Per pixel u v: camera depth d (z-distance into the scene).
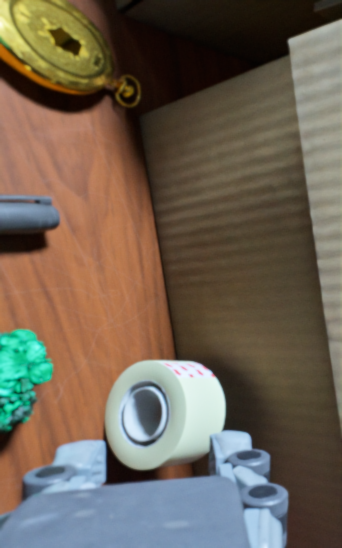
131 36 0.270
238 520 0.077
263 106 0.220
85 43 0.235
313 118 0.189
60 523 0.075
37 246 0.225
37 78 0.223
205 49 0.307
